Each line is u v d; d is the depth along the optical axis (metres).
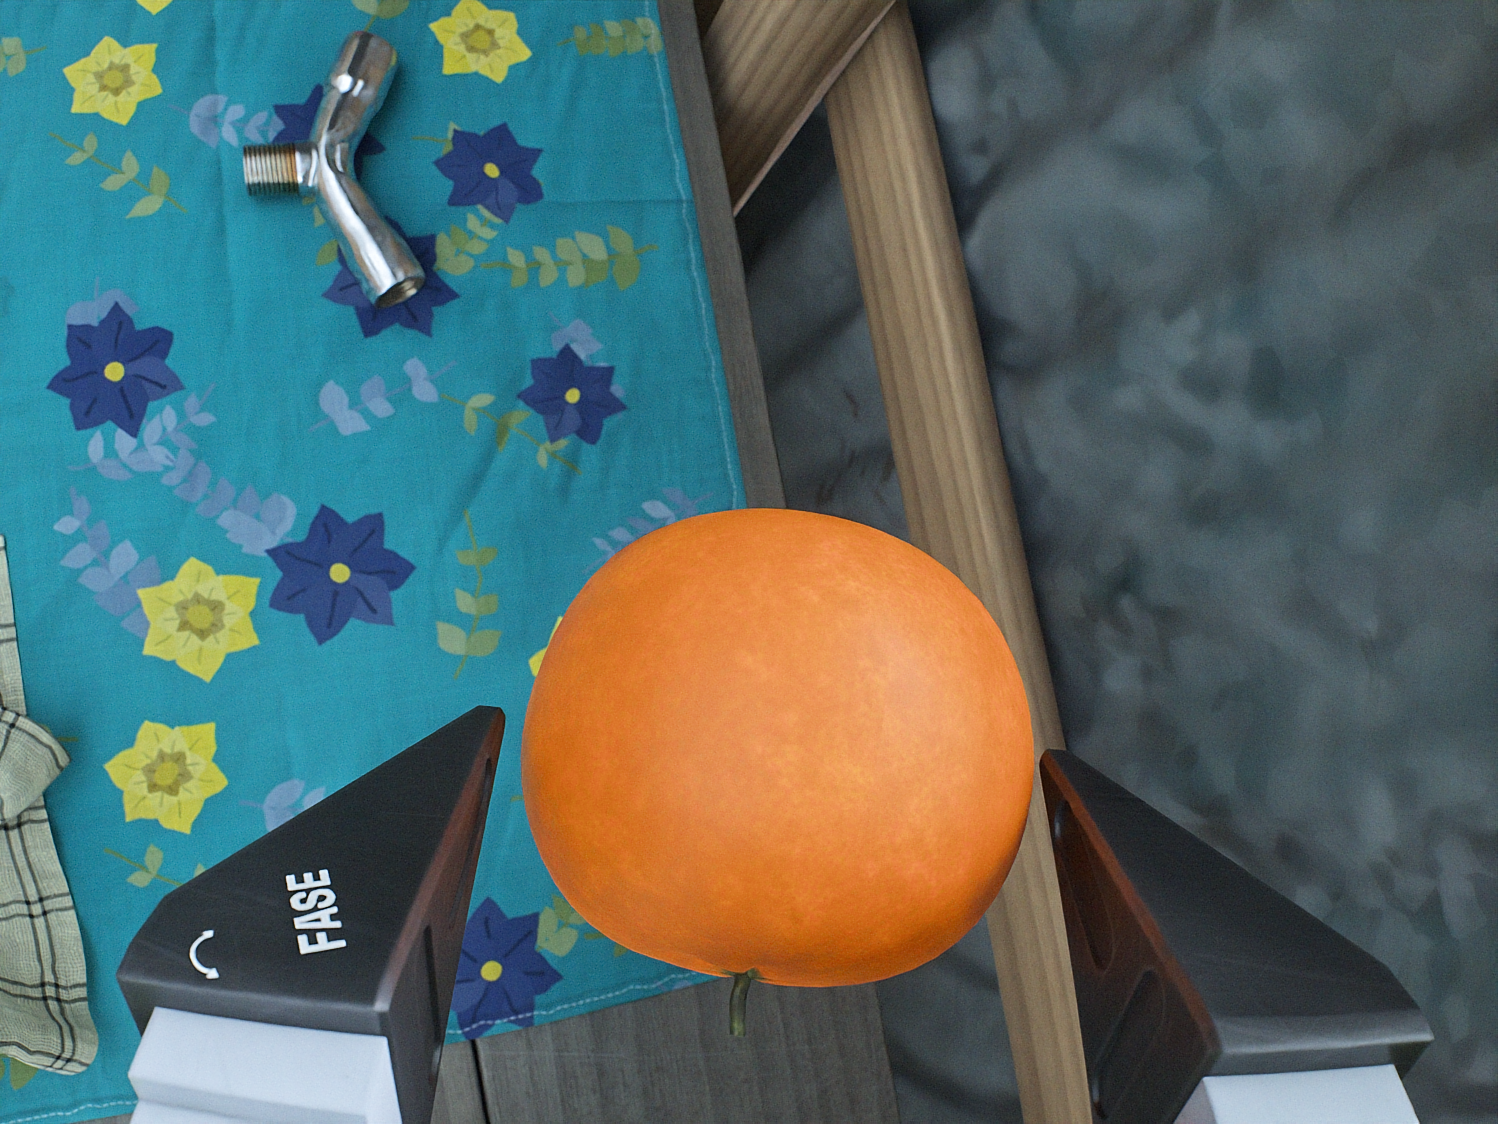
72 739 0.366
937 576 0.149
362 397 0.419
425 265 0.436
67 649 0.370
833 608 0.136
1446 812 0.287
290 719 0.392
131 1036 0.355
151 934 0.101
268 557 0.398
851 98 0.500
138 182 0.403
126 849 0.366
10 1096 0.336
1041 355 0.443
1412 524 0.289
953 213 0.468
